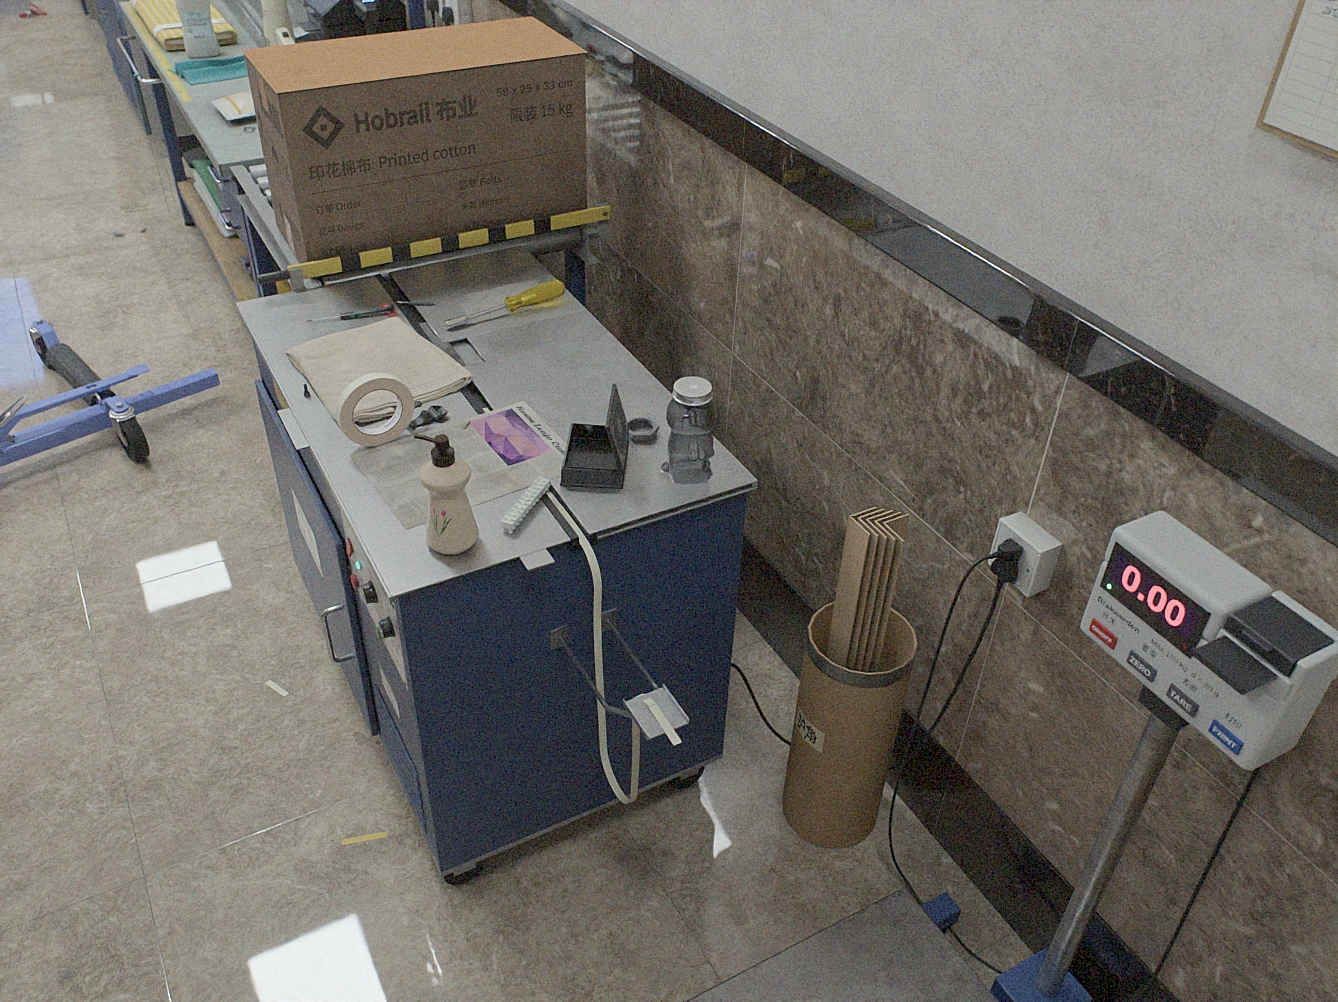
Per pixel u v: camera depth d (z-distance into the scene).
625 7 2.322
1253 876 1.459
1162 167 1.310
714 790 2.184
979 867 2.003
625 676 1.842
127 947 1.895
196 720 2.284
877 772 1.977
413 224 2.228
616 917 1.965
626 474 1.719
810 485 2.161
